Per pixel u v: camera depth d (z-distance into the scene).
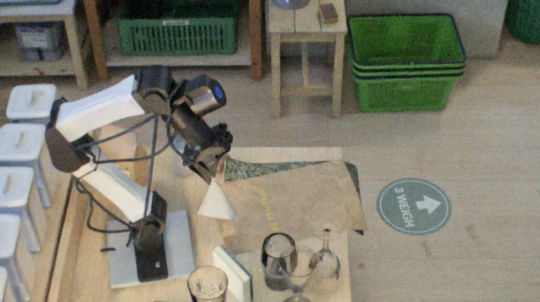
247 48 3.718
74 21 3.435
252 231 2.010
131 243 1.975
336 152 2.190
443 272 2.995
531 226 3.132
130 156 2.012
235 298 1.882
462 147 3.424
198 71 3.769
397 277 2.984
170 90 1.603
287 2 3.275
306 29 3.226
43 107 2.018
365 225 2.046
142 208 1.823
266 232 2.008
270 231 2.010
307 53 3.609
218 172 2.147
